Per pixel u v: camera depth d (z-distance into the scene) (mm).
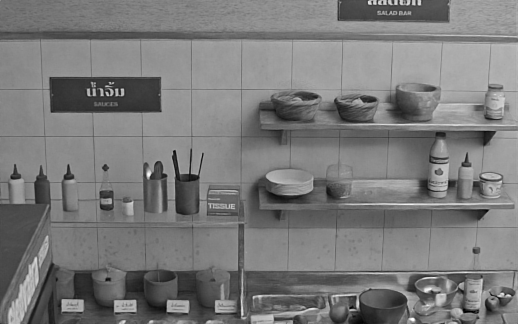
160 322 4259
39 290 2363
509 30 4243
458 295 4525
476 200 4263
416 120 4158
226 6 4192
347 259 4525
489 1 4205
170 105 4302
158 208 4140
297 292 4550
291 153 4375
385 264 4536
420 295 4409
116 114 4309
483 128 4129
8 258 2182
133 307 4325
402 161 4396
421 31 4238
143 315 4316
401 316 4059
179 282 4526
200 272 4422
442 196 4285
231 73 4267
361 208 4220
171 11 4193
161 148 4357
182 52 4237
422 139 4368
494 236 4508
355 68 4271
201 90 4286
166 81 4271
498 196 4299
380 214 4465
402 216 4470
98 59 4238
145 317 4299
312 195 4305
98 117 4311
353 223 4475
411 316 4328
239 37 4219
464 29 4239
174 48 4231
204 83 4277
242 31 4224
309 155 4379
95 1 4174
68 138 4335
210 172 4393
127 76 4262
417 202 4235
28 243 2263
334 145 4368
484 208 4231
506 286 4566
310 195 4305
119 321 4244
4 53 4221
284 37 4223
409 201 4245
